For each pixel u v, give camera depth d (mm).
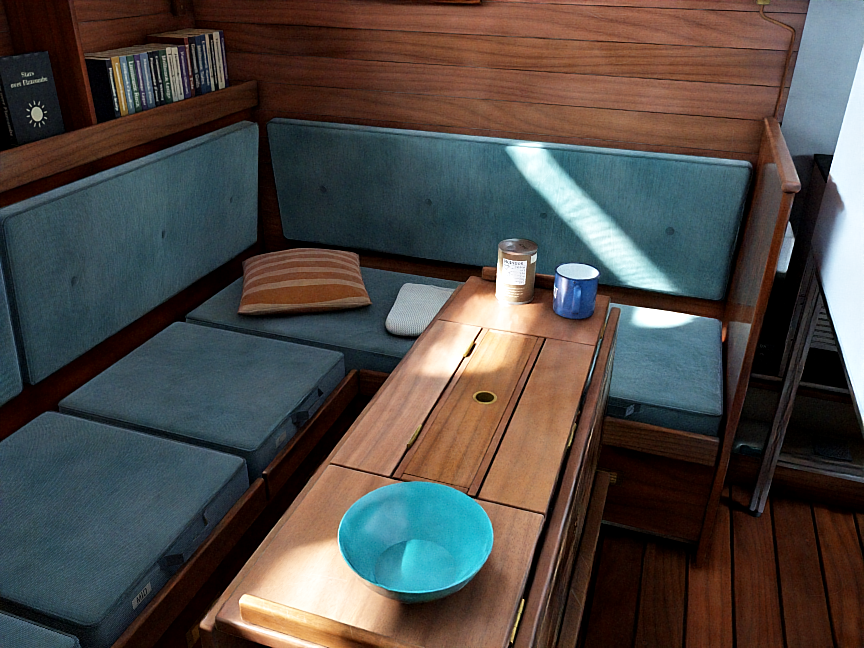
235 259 2477
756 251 1661
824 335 1874
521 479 1001
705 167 1958
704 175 1968
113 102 1874
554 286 1437
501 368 1263
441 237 2339
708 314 2225
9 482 1437
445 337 1360
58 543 1298
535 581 870
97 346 1923
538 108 2125
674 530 1849
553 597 970
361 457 1038
